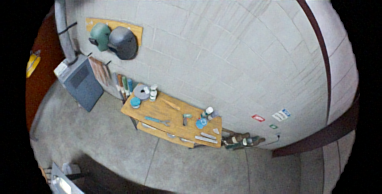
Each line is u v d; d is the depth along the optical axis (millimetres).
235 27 482
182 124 1043
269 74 663
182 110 1140
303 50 366
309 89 568
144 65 885
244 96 940
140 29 570
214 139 1092
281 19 309
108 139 1193
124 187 876
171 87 1070
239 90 894
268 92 816
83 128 994
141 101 979
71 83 617
